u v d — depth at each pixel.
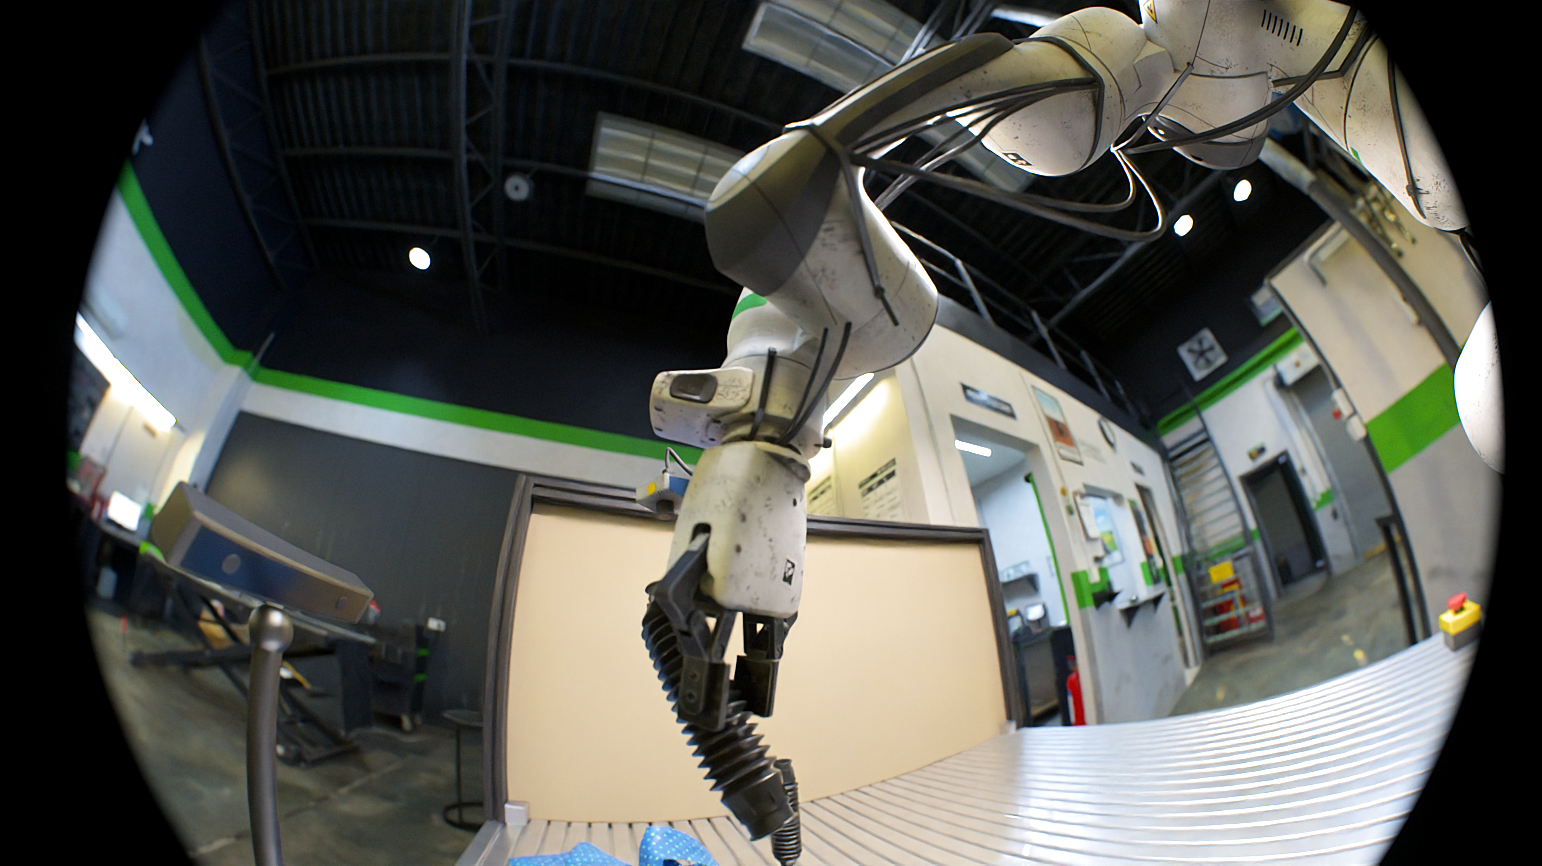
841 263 0.203
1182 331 4.905
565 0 1.972
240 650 0.736
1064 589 1.816
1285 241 2.738
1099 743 0.595
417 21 1.493
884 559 1.057
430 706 2.470
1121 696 1.486
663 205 4.321
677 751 0.630
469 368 4.251
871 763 0.757
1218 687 1.604
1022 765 0.638
